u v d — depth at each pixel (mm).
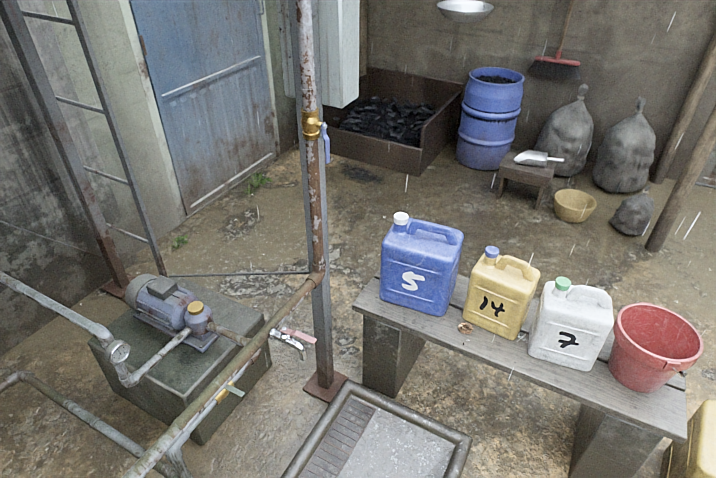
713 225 2796
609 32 2941
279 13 1100
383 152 3252
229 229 2722
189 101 2559
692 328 1309
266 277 2394
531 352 1448
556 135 3073
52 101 1743
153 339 1666
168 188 2590
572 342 1366
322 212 1351
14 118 1759
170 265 2462
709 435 1380
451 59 3512
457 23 3353
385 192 3066
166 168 2533
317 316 1607
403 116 3627
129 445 1481
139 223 2484
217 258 2511
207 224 2760
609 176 2990
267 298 2272
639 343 1446
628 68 2996
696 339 1290
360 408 1747
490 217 2847
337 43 1069
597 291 1305
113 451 1655
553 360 1430
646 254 2569
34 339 2056
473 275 1455
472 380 1906
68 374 1912
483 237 2683
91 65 1545
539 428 1739
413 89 3710
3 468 1604
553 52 3155
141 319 1721
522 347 1488
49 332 2089
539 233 2718
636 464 1385
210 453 1652
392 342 1637
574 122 2998
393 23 3579
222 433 1713
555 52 3149
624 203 2658
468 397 1842
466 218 2836
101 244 2136
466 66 3486
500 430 1731
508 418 1770
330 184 3139
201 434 1633
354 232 2711
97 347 1641
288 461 1632
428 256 1455
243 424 1742
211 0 2476
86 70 1991
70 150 1859
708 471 1299
